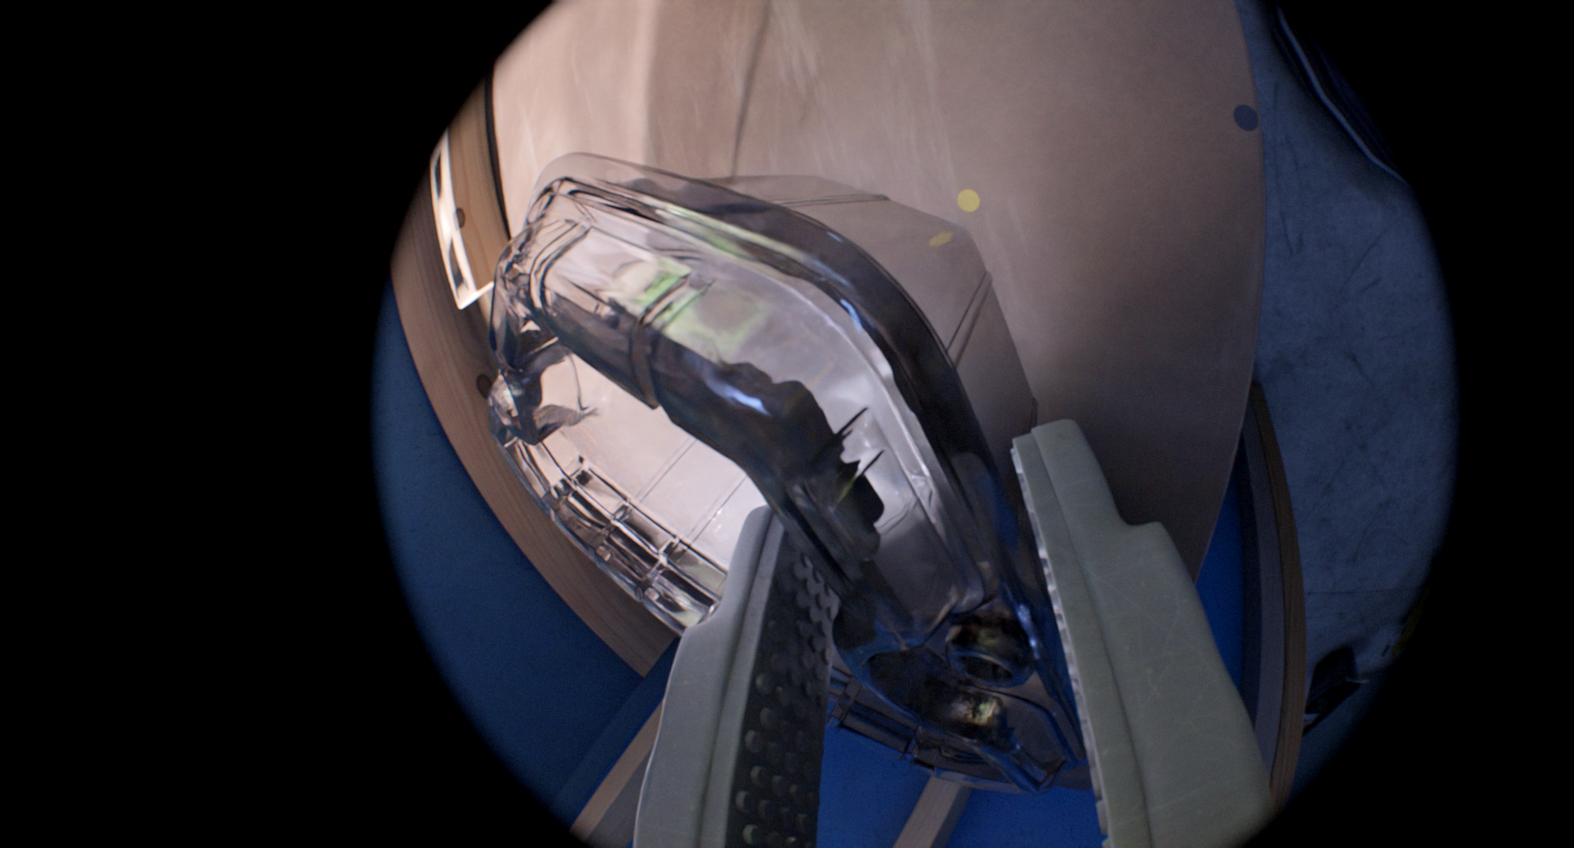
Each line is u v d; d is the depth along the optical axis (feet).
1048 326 0.388
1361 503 2.903
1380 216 1.783
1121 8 0.217
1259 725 1.186
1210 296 0.313
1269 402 2.967
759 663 0.175
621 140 0.447
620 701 1.747
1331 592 3.523
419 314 0.889
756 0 0.298
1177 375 0.361
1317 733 4.272
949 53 0.287
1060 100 0.279
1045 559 0.191
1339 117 1.311
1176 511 0.436
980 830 1.384
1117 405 0.402
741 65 0.345
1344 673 3.410
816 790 0.168
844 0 0.281
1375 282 2.054
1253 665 1.497
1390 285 1.979
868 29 0.293
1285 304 2.543
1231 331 0.319
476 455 1.176
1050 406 0.432
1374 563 3.066
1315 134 1.790
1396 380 2.262
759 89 0.356
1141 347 0.362
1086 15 0.231
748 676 0.166
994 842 1.321
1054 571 0.165
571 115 0.451
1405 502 2.601
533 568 1.435
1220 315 0.317
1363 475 2.784
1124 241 0.321
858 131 0.352
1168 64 0.229
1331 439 2.823
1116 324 0.361
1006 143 0.315
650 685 1.944
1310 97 1.485
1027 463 0.218
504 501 1.285
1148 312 0.343
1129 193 0.299
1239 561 2.157
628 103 0.411
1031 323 0.393
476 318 1.077
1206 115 0.239
